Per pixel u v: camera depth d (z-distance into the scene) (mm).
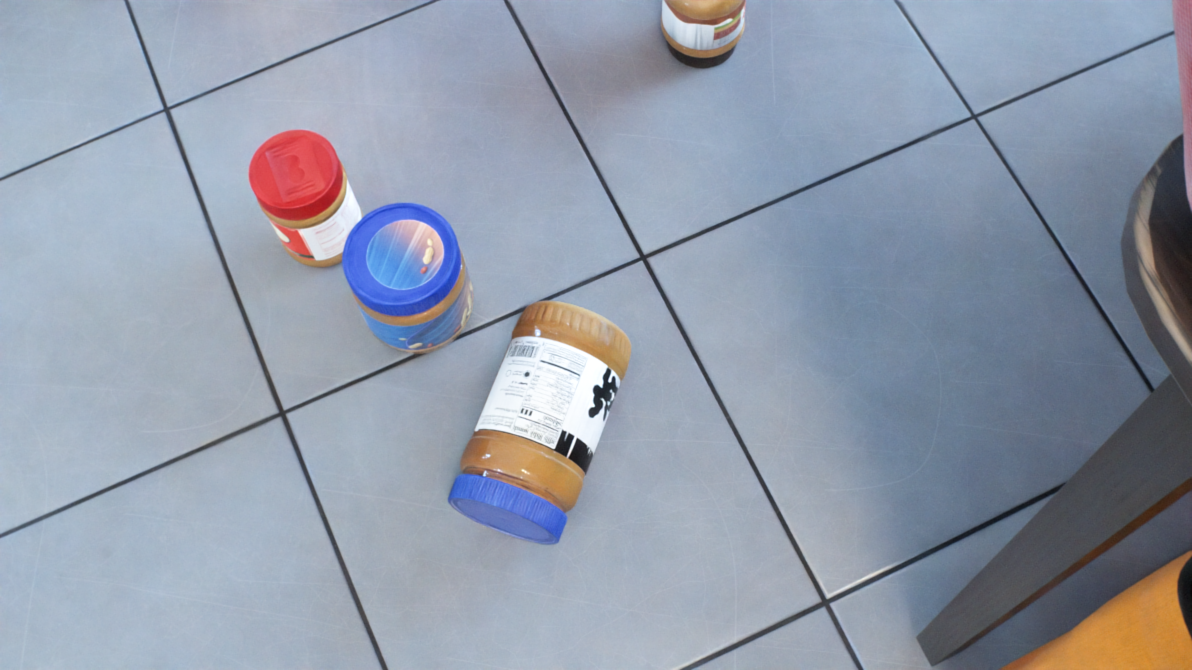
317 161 1078
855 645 1044
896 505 1085
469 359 1143
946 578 1062
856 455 1102
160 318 1166
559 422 1024
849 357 1135
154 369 1148
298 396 1135
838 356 1135
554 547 1081
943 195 1190
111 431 1128
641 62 1250
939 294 1154
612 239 1182
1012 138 1210
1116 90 1227
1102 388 1118
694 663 1044
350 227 1137
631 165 1209
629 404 1124
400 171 1214
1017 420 1109
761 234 1180
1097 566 1061
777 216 1186
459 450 1113
